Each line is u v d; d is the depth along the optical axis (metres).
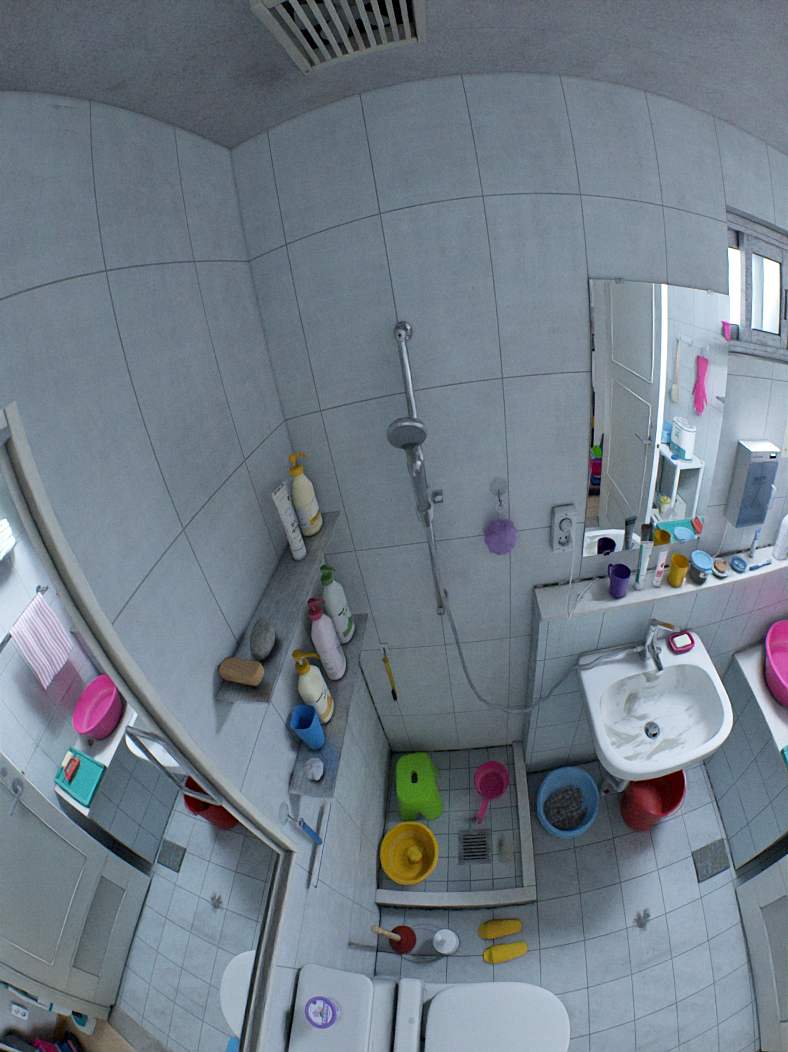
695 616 1.053
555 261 0.701
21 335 0.204
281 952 0.533
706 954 0.627
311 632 0.935
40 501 0.174
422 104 0.534
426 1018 0.628
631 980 0.710
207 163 0.506
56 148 0.152
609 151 0.531
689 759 0.756
